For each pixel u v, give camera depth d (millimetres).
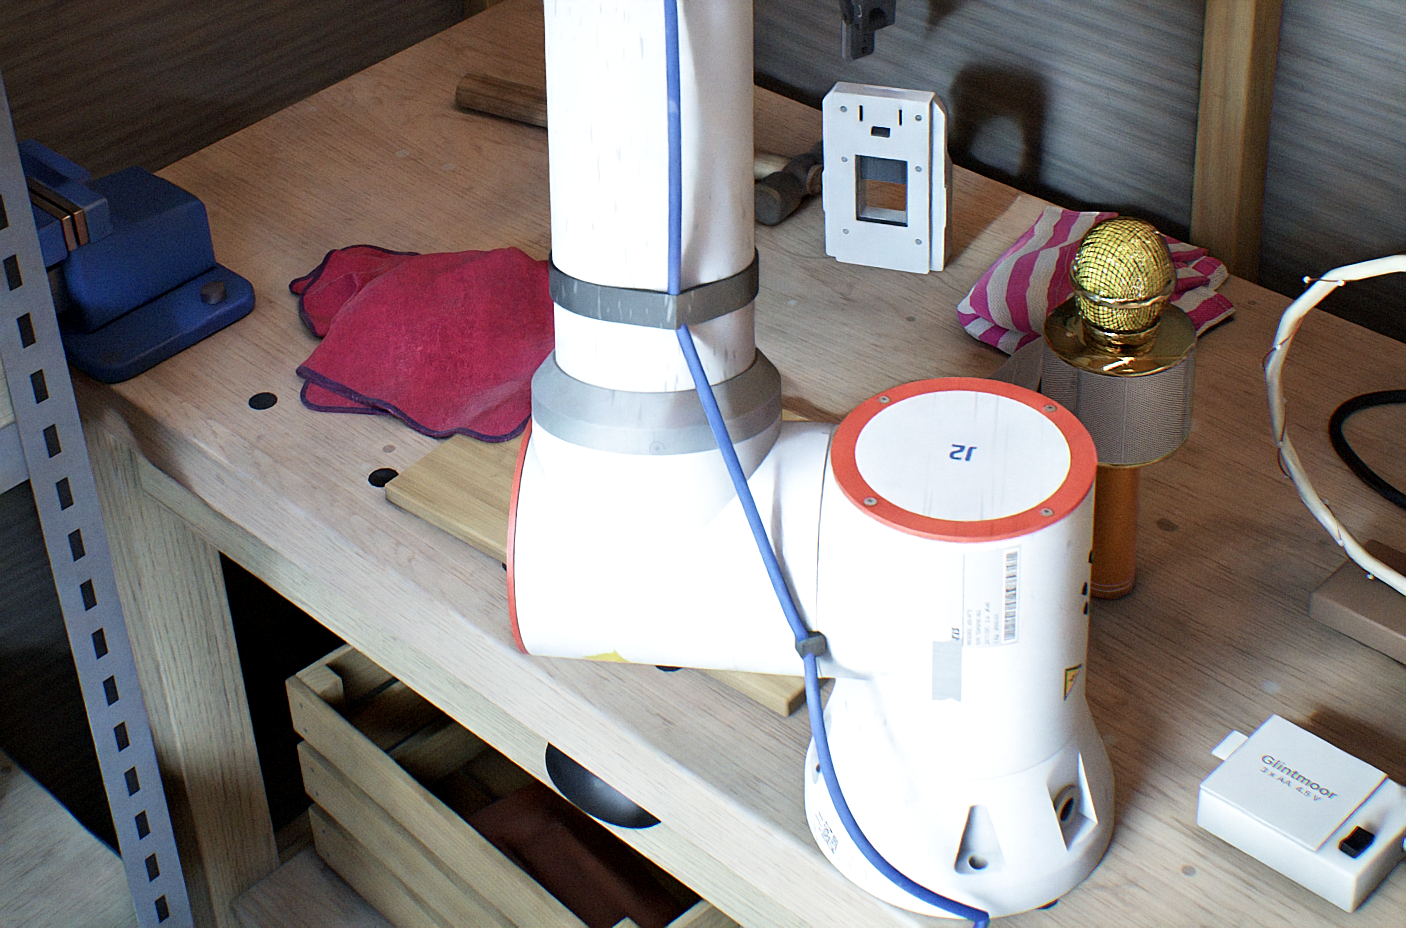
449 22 2041
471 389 1479
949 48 1678
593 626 1063
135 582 1754
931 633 1025
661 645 1063
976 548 996
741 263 1035
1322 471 1342
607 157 1005
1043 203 1612
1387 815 1089
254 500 1431
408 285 1523
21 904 1577
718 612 1044
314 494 1405
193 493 1635
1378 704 1183
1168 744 1172
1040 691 1047
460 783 2006
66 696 1991
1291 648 1222
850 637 1036
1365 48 1419
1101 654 1230
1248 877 1095
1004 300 1455
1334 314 1520
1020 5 1611
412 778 1743
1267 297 1494
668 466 1030
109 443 1681
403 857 1799
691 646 1059
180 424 1478
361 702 2262
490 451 1406
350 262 1595
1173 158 1566
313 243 1650
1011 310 1450
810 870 1133
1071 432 1048
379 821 1808
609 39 988
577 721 1244
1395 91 1416
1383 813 1090
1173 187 1576
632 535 1042
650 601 1050
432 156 1741
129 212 1560
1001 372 1393
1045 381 1202
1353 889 1064
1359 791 1100
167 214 1560
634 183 1004
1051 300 1438
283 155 1762
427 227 1655
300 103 1830
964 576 1004
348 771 1818
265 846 1940
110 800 1470
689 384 1033
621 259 1016
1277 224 1524
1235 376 1426
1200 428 1386
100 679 1429
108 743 1452
